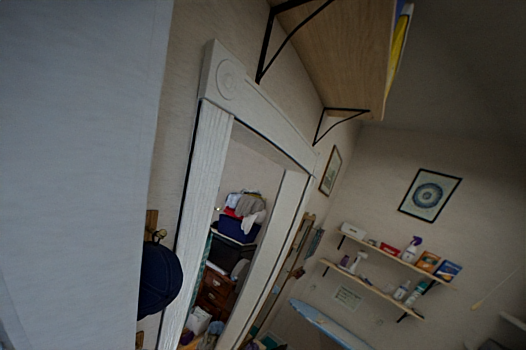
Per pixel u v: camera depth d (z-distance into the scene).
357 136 1.090
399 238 1.110
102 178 0.159
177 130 0.357
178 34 0.226
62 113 0.108
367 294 1.436
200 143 0.385
